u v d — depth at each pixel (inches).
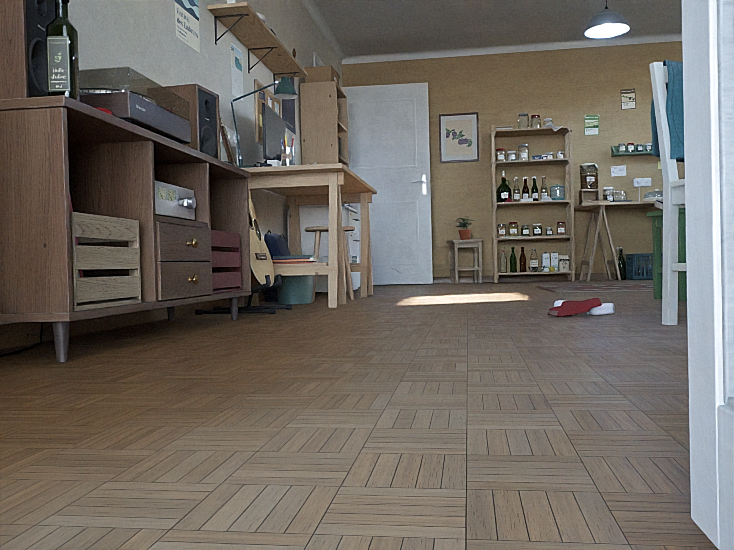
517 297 162.90
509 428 35.09
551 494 25.02
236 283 112.82
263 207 181.83
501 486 26.06
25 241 64.32
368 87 282.85
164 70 123.61
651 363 55.51
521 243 293.86
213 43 148.19
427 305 140.66
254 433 35.43
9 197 64.47
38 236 64.12
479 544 20.75
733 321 17.92
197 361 63.82
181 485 27.18
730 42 17.79
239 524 22.87
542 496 24.83
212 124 114.67
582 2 245.01
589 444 31.66
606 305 104.02
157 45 121.01
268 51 174.15
